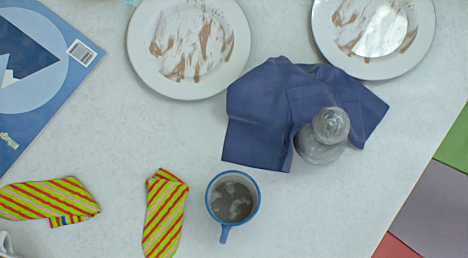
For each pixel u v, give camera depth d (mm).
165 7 1205
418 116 1194
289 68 1143
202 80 1183
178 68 1197
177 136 1182
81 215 1147
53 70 1193
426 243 1892
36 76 1191
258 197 1078
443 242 1893
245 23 1199
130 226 1155
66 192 1152
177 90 1177
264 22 1219
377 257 1435
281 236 1156
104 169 1170
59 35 1204
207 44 1205
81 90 1193
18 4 1212
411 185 1174
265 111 1129
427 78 1206
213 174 1172
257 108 1129
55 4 1218
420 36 1201
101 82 1196
